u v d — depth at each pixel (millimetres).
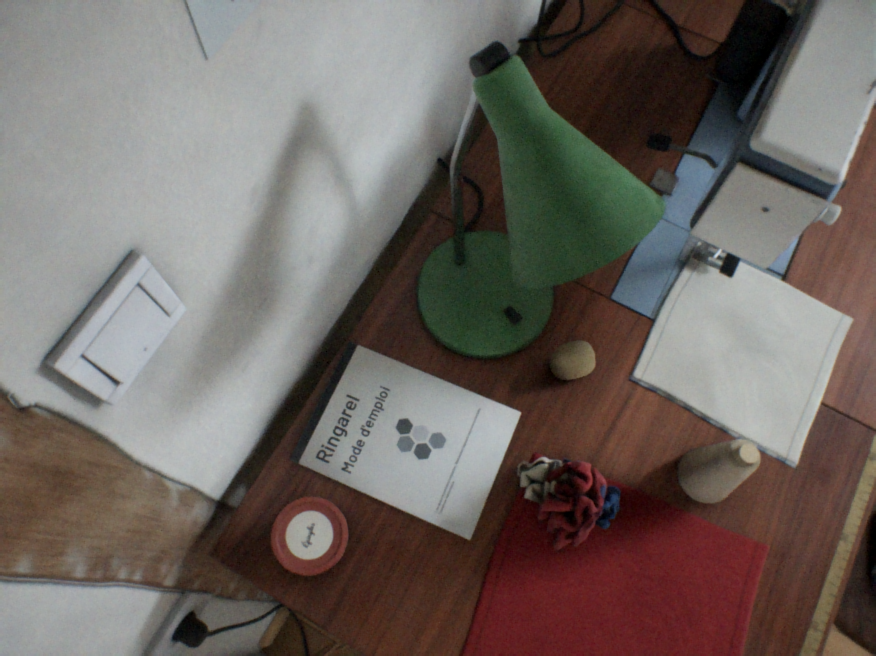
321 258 704
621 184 516
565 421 783
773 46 849
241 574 725
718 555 730
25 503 439
